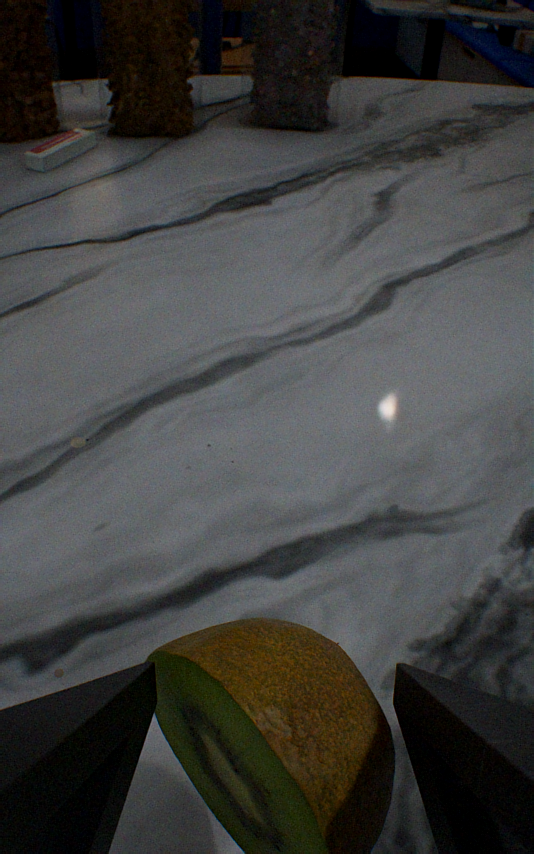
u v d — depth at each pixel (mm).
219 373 352
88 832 101
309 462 310
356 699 125
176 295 402
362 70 3893
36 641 241
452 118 659
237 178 524
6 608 250
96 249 439
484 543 281
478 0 2016
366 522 287
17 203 487
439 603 259
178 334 375
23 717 96
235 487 298
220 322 384
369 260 440
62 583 259
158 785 206
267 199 498
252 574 267
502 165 575
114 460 306
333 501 295
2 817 70
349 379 353
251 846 137
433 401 343
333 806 111
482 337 385
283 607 256
